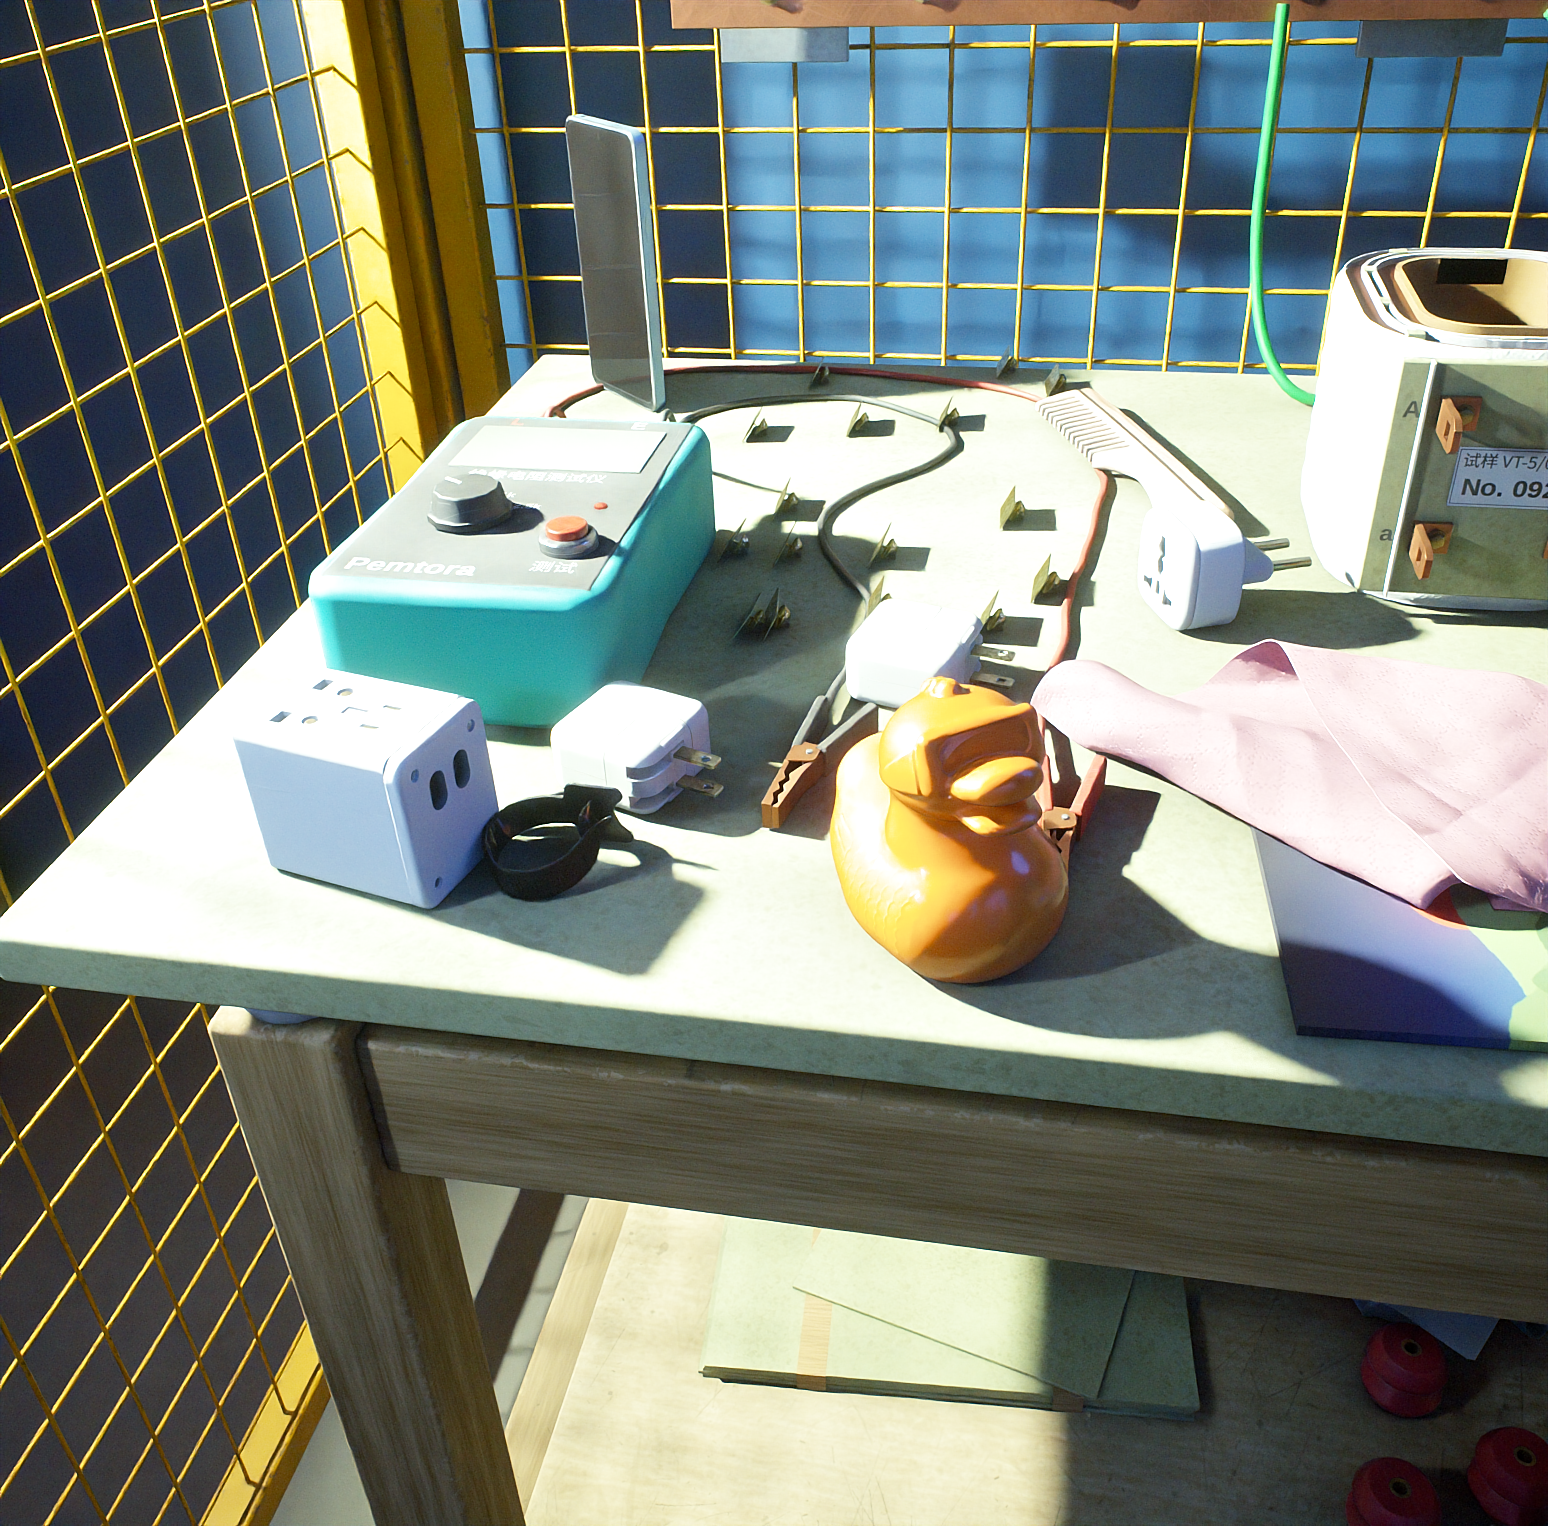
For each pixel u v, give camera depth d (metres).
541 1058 0.557
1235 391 0.884
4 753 1.527
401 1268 0.632
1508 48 0.938
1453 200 0.991
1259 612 0.654
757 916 0.492
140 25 0.746
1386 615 0.648
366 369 1.007
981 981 0.456
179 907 0.507
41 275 1.220
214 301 1.203
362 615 0.575
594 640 0.565
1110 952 0.470
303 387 1.231
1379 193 0.997
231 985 0.487
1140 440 0.790
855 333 1.117
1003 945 0.443
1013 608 0.666
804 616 0.666
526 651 0.570
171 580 1.365
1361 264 0.697
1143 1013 0.447
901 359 1.122
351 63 0.935
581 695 0.577
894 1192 0.556
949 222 0.976
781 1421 0.897
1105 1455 0.871
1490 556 0.622
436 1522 0.740
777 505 0.758
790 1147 0.554
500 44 1.052
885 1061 0.450
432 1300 0.669
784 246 1.092
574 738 0.538
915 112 1.024
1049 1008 0.450
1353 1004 0.440
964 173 1.040
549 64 1.053
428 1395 0.678
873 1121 0.538
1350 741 0.520
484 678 0.581
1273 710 0.576
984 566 0.702
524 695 0.581
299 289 1.183
